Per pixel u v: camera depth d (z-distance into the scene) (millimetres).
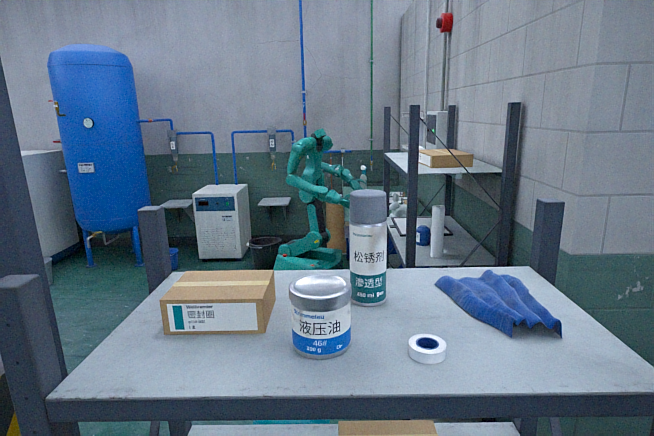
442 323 670
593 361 562
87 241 4300
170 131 4969
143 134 5155
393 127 5092
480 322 671
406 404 508
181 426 975
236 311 643
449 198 2778
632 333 1460
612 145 1295
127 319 708
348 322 594
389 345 612
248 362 579
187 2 4766
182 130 5136
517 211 1793
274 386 527
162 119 4959
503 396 504
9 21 4844
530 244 1677
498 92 1977
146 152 5212
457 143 2665
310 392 514
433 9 3242
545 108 1536
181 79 4982
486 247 2177
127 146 4463
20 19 4836
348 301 588
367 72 4933
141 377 551
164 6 4780
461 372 545
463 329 651
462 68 2530
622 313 1441
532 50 1628
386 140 2686
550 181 1510
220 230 4745
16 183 840
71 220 5161
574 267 1400
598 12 1217
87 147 4263
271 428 1001
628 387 509
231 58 4914
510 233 1870
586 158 1307
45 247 4695
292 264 3738
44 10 4808
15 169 838
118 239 5512
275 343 624
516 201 1801
